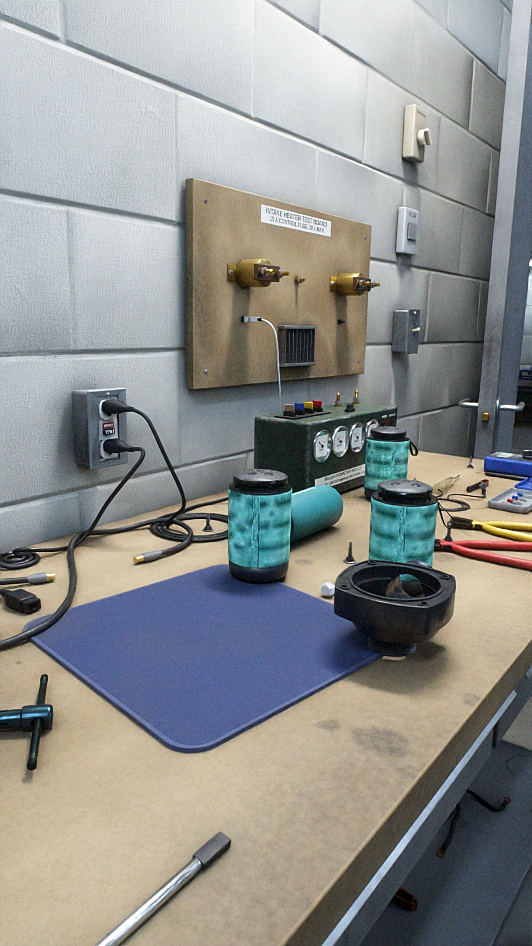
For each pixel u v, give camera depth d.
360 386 1.658
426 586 0.674
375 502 0.788
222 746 0.508
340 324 1.495
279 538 0.804
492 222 2.212
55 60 0.873
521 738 2.026
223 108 1.138
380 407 1.373
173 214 1.081
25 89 0.846
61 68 0.881
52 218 0.905
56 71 0.876
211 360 1.170
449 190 1.906
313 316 1.404
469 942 1.124
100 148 0.949
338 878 0.391
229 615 0.728
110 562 0.888
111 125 0.958
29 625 0.693
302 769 0.484
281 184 1.290
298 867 0.396
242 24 1.139
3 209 0.848
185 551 0.937
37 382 0.926
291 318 1.342
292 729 0.532
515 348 2.170
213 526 1.054
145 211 1.032
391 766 0.489
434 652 0.663
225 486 1.292
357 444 1.282
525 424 4.832
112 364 1.026
